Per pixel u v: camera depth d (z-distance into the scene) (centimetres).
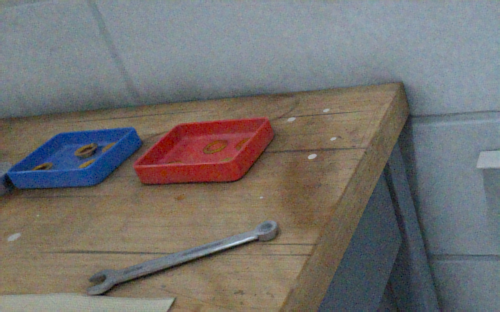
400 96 61.4
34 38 73.1
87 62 72.9
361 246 55.2
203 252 42.9
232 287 39.6
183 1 64.8
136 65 71.2
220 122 58.8
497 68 59.5
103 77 73.5
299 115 61.0
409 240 66.5
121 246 47.0
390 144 57.6
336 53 63.3
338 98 62.6
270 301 37.6
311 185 48.7
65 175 57.0
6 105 80.7
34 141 71.2
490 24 57.3
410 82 62.8
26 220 54.2
